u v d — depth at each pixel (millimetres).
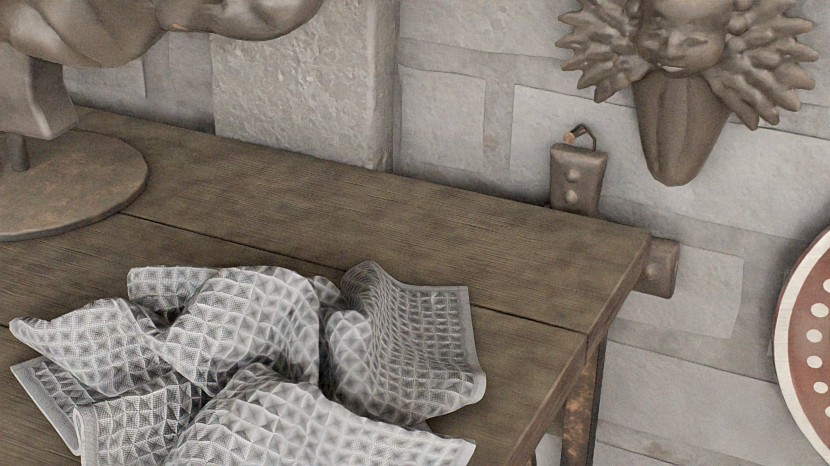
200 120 912
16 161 763
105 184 761
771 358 778
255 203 759
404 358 573
